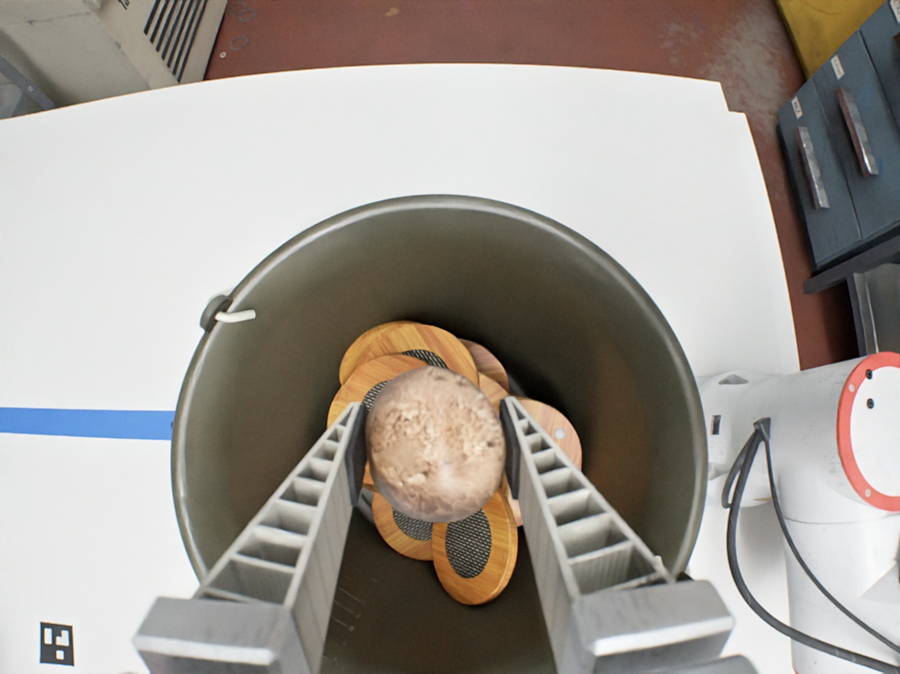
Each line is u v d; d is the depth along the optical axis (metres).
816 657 0.281
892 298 1.068
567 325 0.341
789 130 1.296
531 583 0.340
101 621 0.437
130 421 0.487
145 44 1.034
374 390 0.377
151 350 0.505
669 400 0.276
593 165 0.562
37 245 0.531
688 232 0.546
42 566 0.446
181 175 0.552
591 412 0.370
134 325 0.511
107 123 0.571
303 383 0.376
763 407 0.369
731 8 1.549
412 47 1.451
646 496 0.283
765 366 0.513
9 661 0.421
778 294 0.535
